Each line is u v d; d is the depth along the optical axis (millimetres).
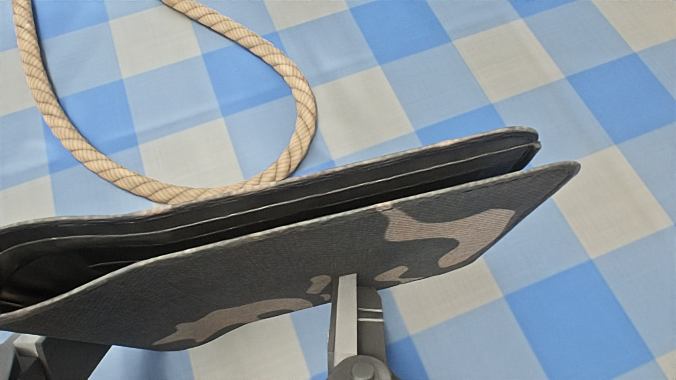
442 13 222
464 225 107
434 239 113
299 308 160
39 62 206
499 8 222
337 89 204
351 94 203
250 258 88
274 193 85
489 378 154
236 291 111
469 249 137
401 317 163
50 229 83
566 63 208
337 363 99
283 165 179
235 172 188
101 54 215
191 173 188
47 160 192
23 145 195
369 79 206
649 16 218
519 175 82
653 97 199
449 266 156
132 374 157
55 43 218
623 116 196
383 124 196
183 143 194
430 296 166
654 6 221
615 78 204
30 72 201
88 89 207
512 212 107
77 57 214
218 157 191
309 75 208
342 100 202
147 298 92
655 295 165
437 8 223
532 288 166
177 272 85
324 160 190
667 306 163
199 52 214
